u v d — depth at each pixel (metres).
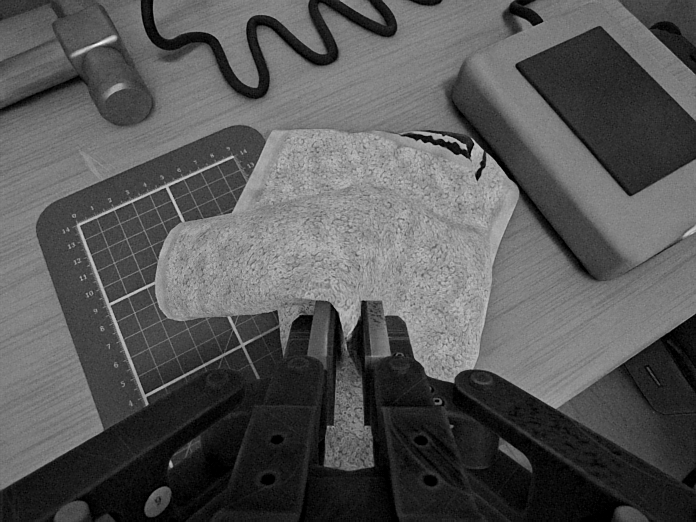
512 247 0.249
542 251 0.248
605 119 0.229
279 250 0.159
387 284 0.180
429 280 0.192
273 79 0.287
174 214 0.247
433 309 0.197
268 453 0.078
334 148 0.254
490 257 0.220
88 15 0.268
